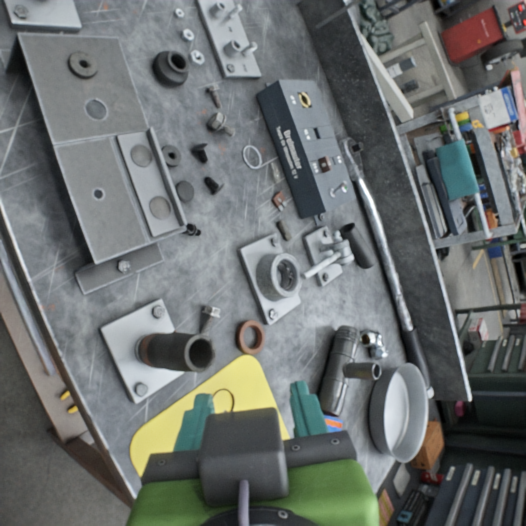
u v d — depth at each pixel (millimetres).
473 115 1539
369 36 2824
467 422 2622
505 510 1356
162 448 295
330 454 150
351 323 522
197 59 401
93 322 277
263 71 484
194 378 332
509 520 1303
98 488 1014
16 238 247
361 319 542
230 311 376
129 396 284
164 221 280
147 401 296
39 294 252
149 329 302
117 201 258
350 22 541
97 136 254
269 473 124
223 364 358
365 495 123
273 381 399
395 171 579
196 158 379
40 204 263
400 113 1445
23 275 252
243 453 126
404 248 611
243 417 150
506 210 1574
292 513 116
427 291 607
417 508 1865
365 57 547
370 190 618
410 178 568
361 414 504
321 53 590
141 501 130
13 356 933
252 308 397
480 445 2246
